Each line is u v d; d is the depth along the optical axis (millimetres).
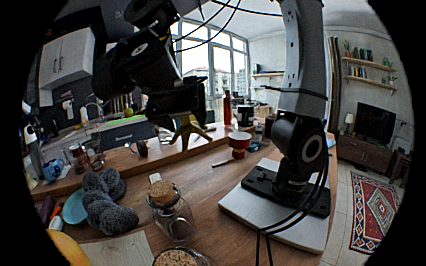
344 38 799
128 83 122
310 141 108
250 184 207
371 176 645
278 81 2340
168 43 97
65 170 181
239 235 129
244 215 151
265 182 206
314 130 104
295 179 142
